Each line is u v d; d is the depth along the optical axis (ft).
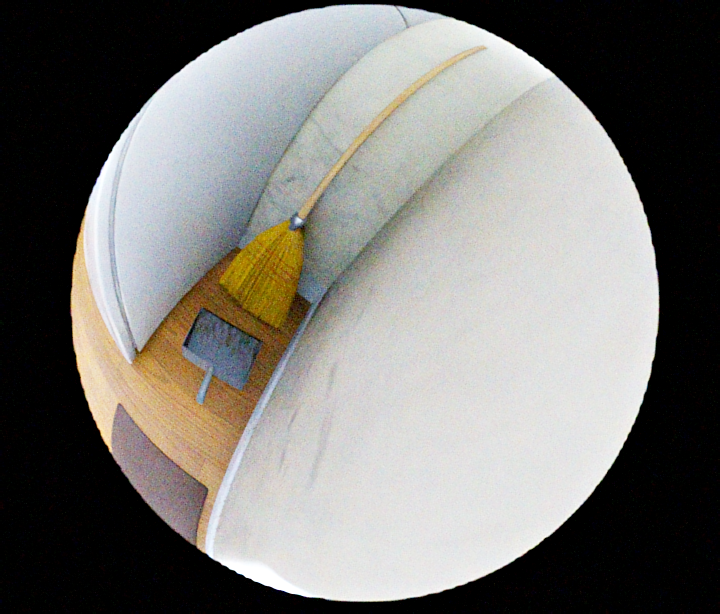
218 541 0.622
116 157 0.214
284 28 0.360
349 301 1.719
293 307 3.396
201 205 1.551
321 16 0.334
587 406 0.168
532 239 0.461
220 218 2.076
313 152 2.353
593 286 0.247
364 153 2.274
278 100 1.297
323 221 2.864
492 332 0.436
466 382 0.417
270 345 2.856
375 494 0.384
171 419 1.565
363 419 0.629
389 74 1.609
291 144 2.319
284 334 3.070
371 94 1.818
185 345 2.035
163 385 1.697
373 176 2.417
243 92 0.868
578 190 0.341
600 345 0.194
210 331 2.417
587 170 0.304
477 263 0.630
